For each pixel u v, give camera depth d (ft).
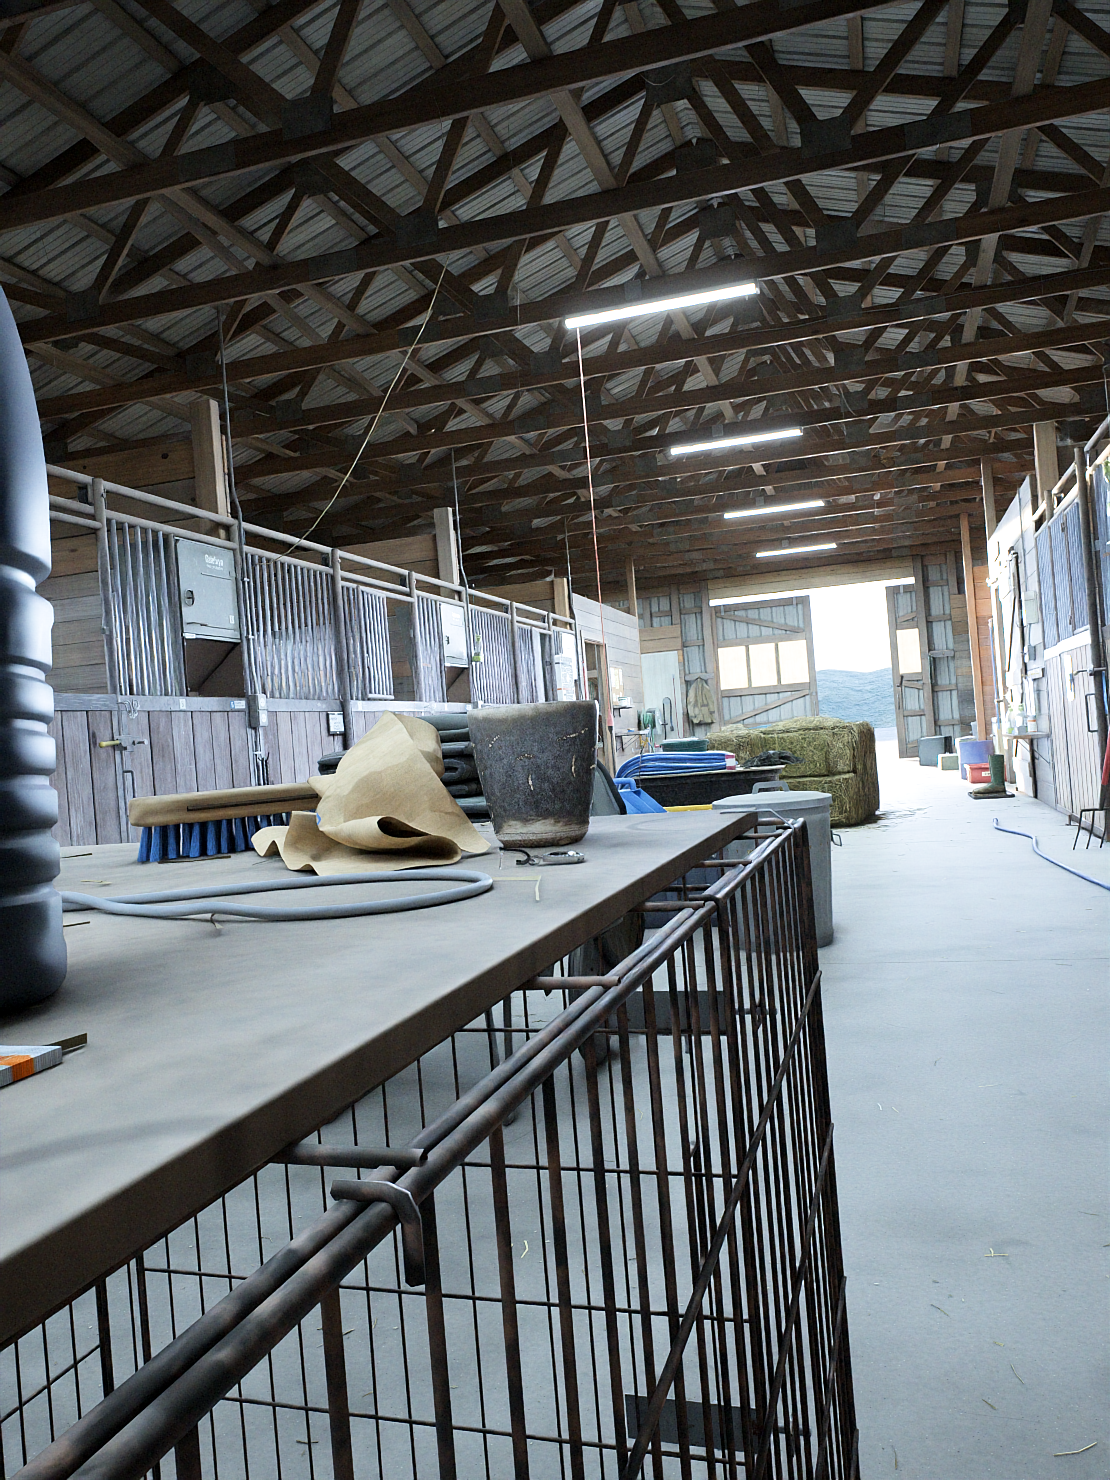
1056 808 28.333
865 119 27.806
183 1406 0.471
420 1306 5.669
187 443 21.640
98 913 1.788
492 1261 6.099
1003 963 12.127
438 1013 0.984
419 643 28.825
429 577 30.395
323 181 25.092
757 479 42.189
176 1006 1.037
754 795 14.074
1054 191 28.112
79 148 22.212
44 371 29.455
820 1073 2.930
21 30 17.768
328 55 16.237
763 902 2.230
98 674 22.329
